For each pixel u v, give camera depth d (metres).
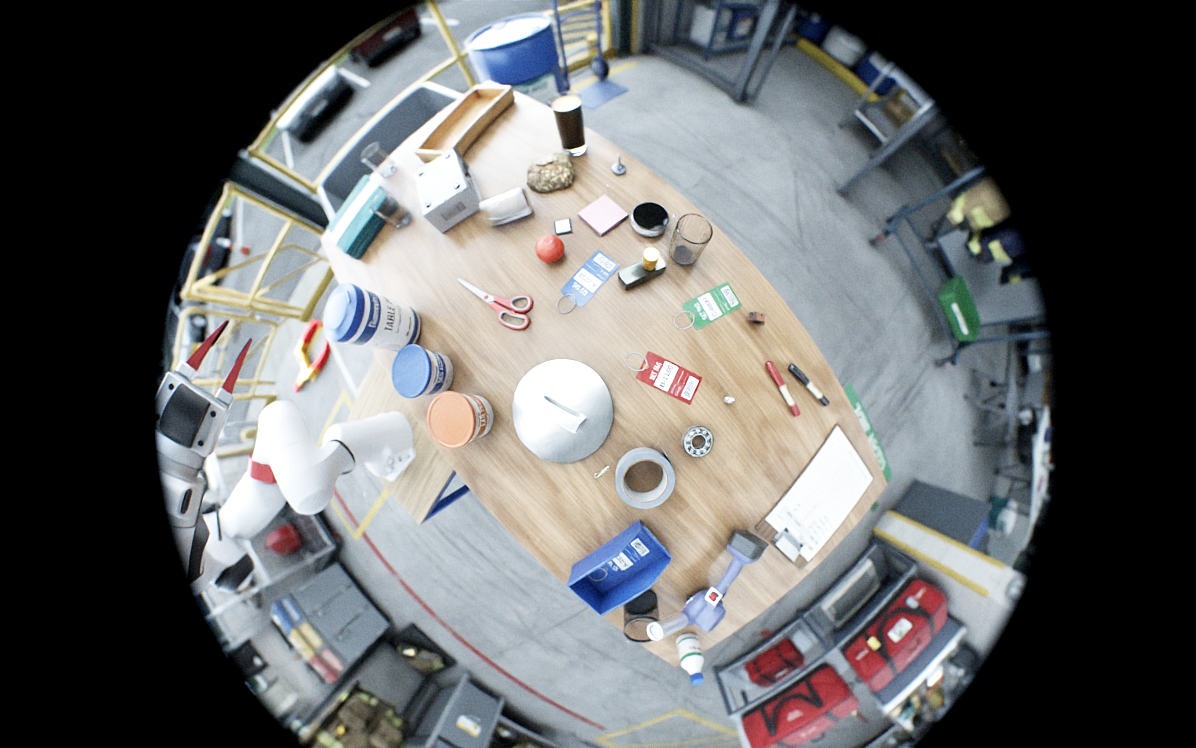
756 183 1.242
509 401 0.523
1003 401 1.194
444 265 0.508
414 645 1.581
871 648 0.796
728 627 0.546
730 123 1.201
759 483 0.517
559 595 1.472
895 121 0.832
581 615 1.478
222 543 0.177
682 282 0.494
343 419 1.455
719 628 0.547
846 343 1.295
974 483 1.288
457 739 0.970
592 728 1.601
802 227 1.251
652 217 0.457
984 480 1.276
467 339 0.518
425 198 0.416
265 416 0.283
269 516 0.285
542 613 1.489
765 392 0.503
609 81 1.198
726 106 1.183
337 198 0.748
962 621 0.552
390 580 1.539
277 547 1.161
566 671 1.531
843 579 1.323
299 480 0.298
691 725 1.566
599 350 0.510
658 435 0.517
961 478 1.297
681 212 0.482
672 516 0.528
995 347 1.163
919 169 1.071
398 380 0.435
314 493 0.316
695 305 0.496
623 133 1.247
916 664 0.636
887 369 1.289
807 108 1.126
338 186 0.730
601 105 1.227
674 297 0.497
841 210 1.217
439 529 1.473
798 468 0.511
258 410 2.783
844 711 0.683
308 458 0.329
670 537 0.531
